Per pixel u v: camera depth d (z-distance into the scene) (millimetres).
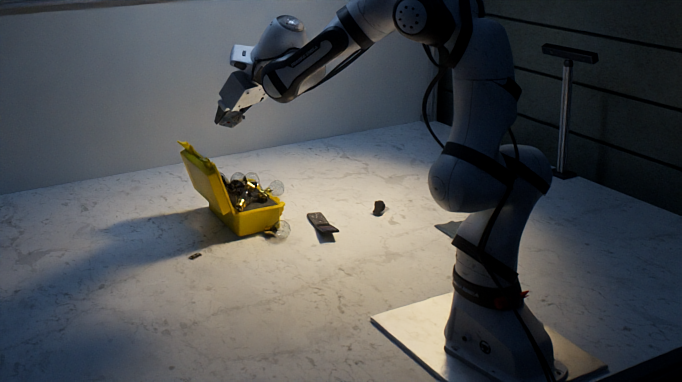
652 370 1328
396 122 2697
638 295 1530
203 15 2313
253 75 1731
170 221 1922
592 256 1697
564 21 2313
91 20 2163
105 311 1505
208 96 2358
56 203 2050
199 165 1828
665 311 1470
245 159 2371
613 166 2184
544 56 2395
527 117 2496
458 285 1342
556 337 1375
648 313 1464
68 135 2180
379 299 1532
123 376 1298
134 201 2054
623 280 1590
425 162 2315
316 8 2486
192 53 2314
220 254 1739
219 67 2361
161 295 1563
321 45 1514
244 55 1747
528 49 2455
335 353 1353
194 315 1485
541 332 1276
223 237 1826
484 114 1276
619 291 1546
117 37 2204
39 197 2094
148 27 2241
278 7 2423
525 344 1251
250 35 2393
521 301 1305
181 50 2297
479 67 1279
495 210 1274
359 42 1492
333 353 1353
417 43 2690
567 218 1898
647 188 2087
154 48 2258
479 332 1299
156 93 2281
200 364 1328
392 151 2421
